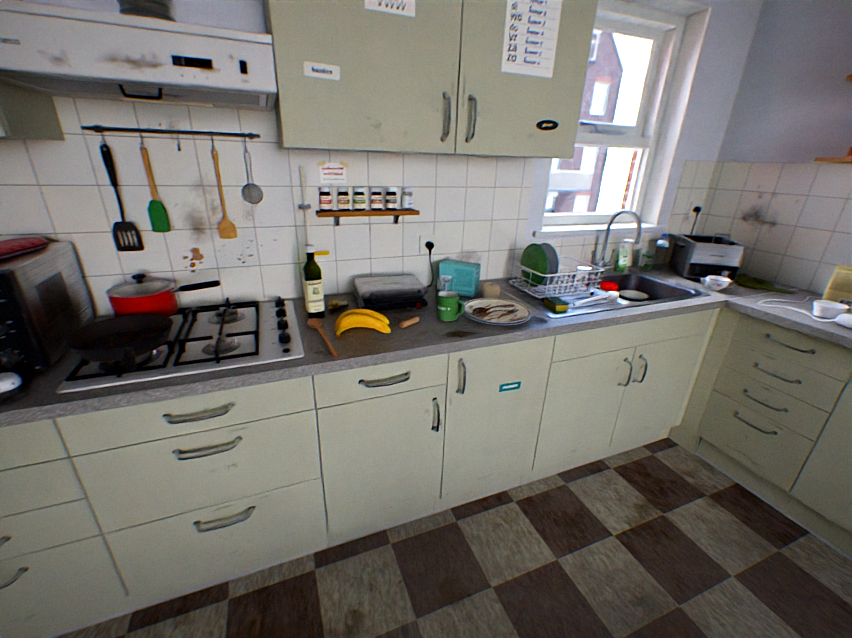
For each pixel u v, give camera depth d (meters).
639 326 1.666
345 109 1.151
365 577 1.439
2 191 1.170
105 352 0.962
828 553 1.585
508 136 1.377
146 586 1.219
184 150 1.299
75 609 1.156
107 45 0.803
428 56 1.183
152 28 0.820
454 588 1.411
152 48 0.830
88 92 1.035
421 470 1.490
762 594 1.423
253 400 1.124
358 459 1.353
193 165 1.324
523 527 1.656
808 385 1.568
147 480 1.093
